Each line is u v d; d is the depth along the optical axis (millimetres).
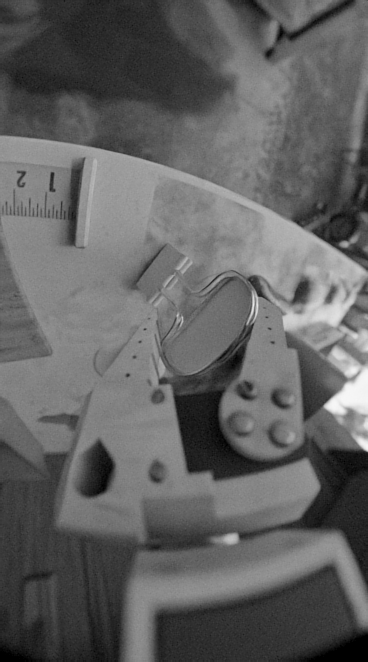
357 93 873
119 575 146
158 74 591
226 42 554
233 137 864
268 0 333
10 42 324
